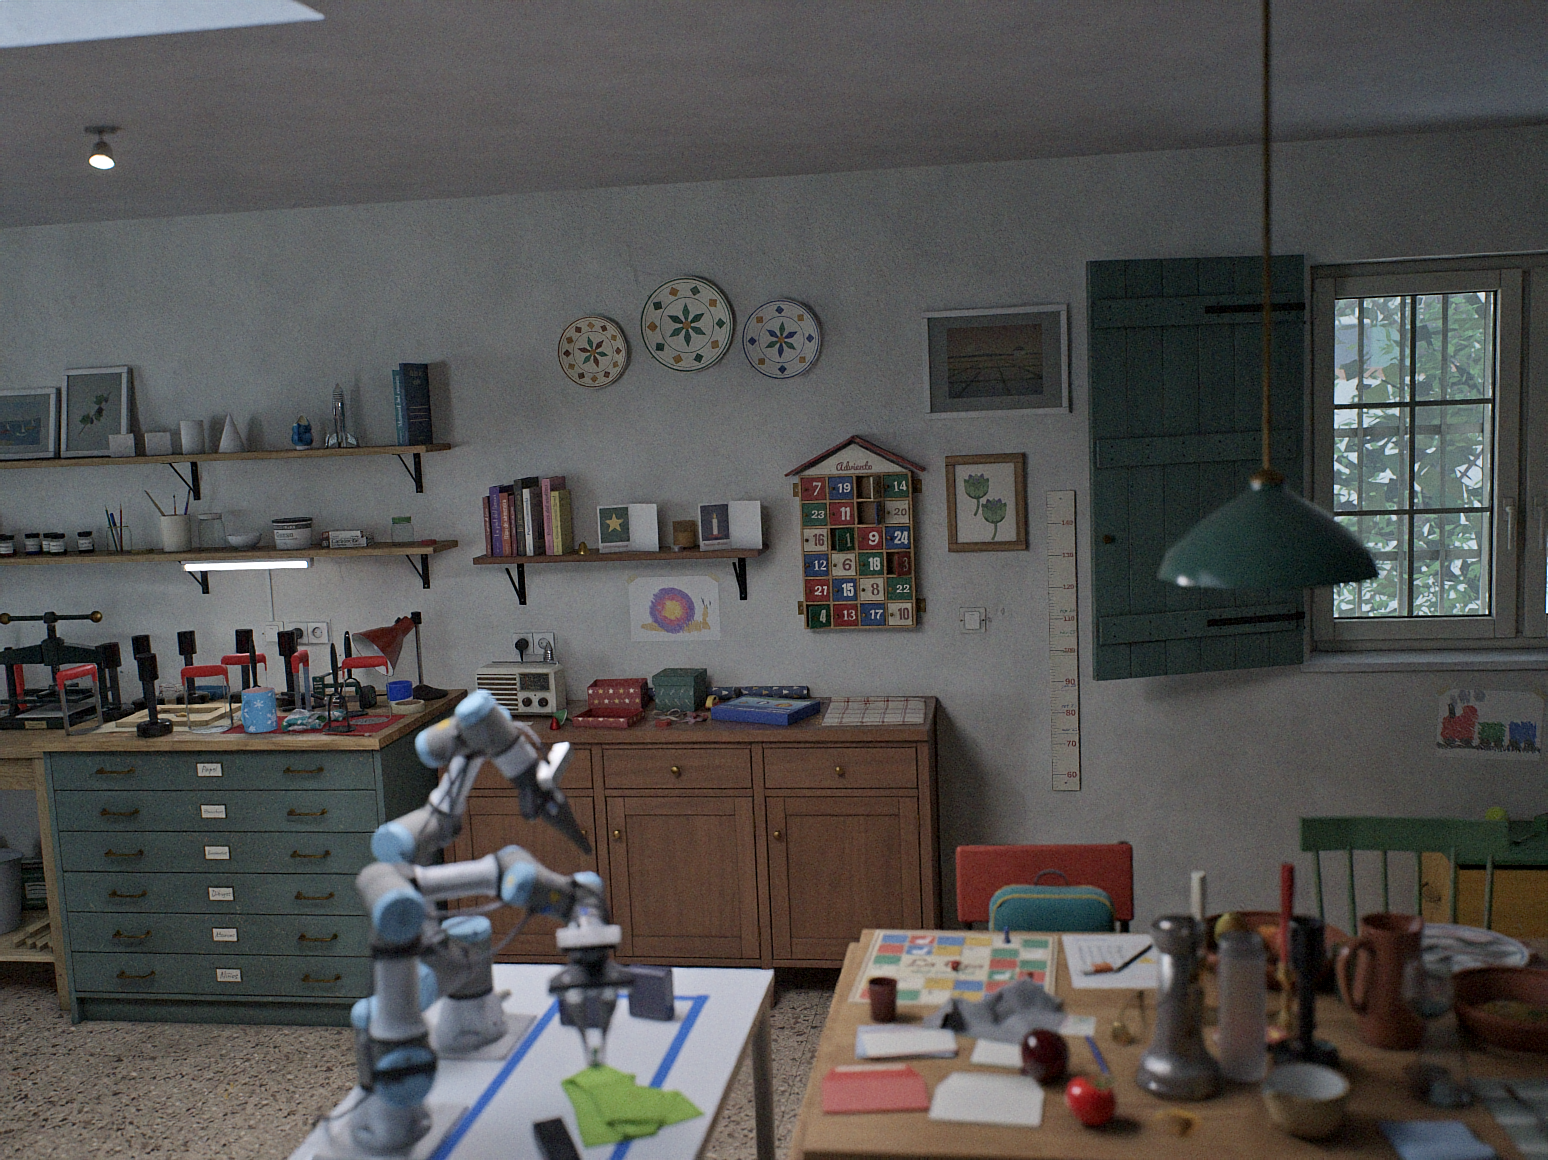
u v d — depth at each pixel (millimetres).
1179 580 2370
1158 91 3548
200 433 4955
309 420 5027
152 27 2596
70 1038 4565
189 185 4341
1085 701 4751
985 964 2861
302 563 4870
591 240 4799
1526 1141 2129
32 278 5114
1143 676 4470
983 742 4819
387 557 5049
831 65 3102
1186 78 3405
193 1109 4062
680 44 2856
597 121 3616
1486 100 3871
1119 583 4420
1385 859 3217
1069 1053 2373
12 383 5177
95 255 5067
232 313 5019
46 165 3895
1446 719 4586
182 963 4583
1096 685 4739
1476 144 4361
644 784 4530
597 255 4803
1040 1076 2357
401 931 2197
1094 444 4355
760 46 2902
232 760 4466
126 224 5035
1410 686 4591
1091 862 3275
